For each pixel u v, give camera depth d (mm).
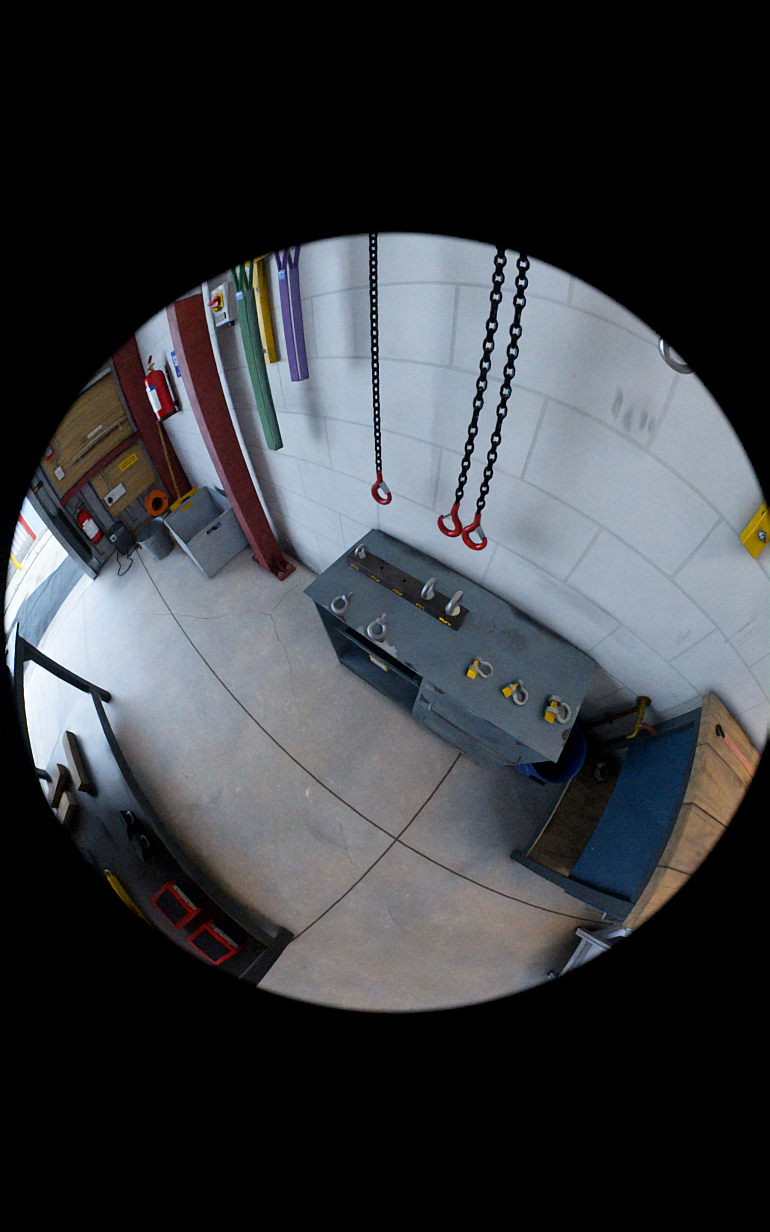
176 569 1693
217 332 504
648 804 467
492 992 409
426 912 775
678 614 425
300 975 500
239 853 875
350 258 212
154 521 1659
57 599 1596
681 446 222
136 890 462
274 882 820
